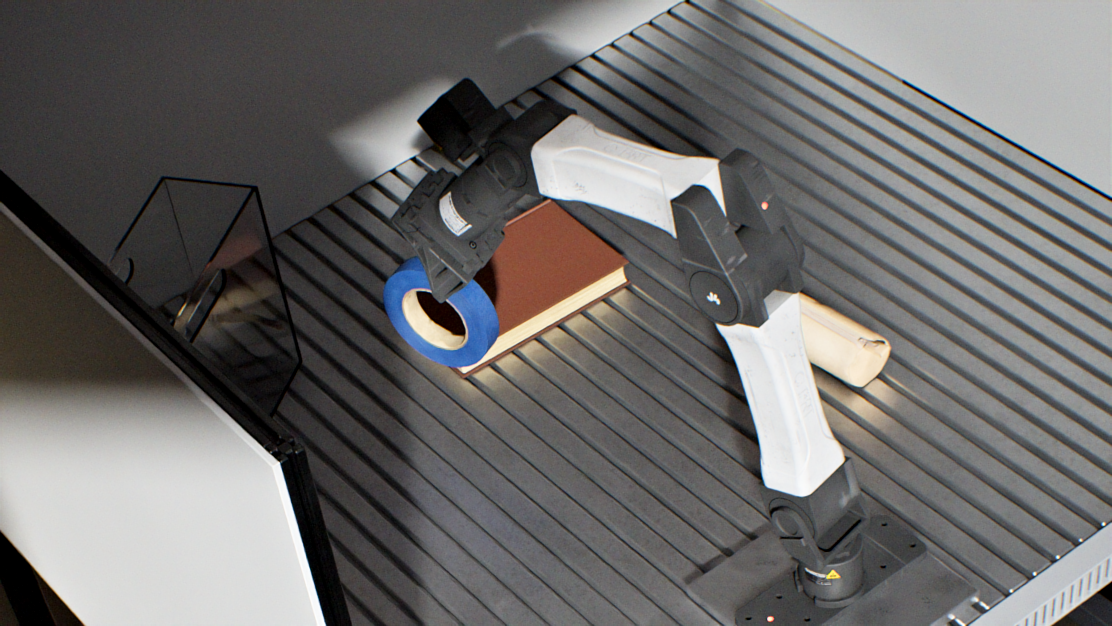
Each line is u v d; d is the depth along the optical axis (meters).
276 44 2.523
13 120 2.370
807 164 2.628
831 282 2.482
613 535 2.295
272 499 1.470
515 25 2.728
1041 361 2.349
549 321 2.501
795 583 2.160
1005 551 2.184
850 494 2.079
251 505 1.521
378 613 2.258
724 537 2.253
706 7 2.863
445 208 2.153
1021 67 2.508
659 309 2.506
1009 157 2.575
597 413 2.405
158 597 1.935
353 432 2.440
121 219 2.533
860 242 2.517
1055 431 2.282
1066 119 2.493
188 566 1.776
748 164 1.898
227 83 2.513
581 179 1.985
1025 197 2.531
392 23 2.608
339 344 2.540
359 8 2.566
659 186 1.911
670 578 2.240
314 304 2.594
